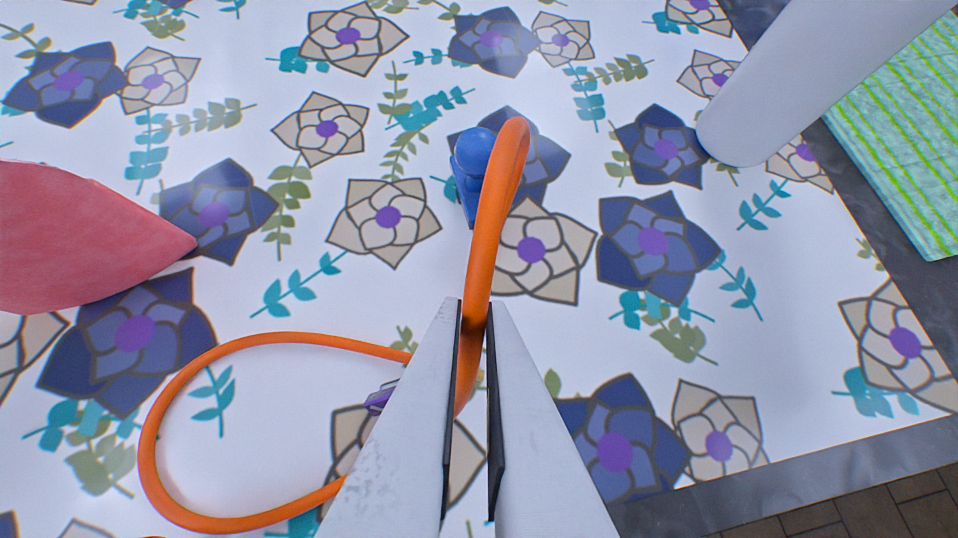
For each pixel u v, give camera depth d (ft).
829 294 0.927
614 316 0.876
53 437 0.725
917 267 0.972
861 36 0.685
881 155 1.087
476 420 0.777
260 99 1.054
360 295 0.861
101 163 0.951
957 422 0.831
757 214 1.002
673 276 0.922
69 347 0.786
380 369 0.804
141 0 1.172
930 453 0.804
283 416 0.760
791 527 3.806
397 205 0.953
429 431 0.218
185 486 0.707
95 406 0.748
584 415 0.792
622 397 0.809
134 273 0.798
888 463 0.792
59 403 0.747
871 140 1.107
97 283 0.761
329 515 0.171
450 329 0.321
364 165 0.992
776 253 0.961
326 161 0.990
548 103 1.106
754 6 1.329
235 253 0.882
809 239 0.982
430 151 1.020
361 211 0.941
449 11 1.230
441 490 0.197
